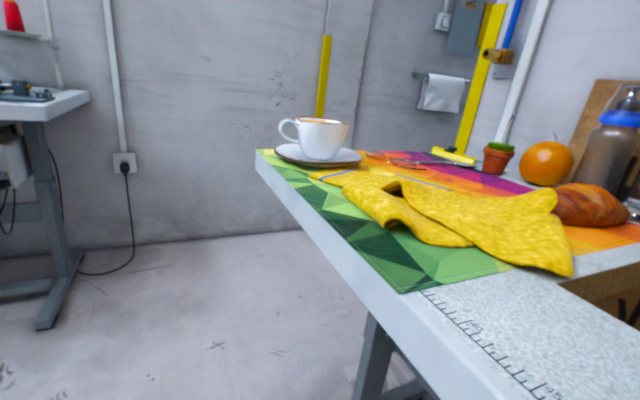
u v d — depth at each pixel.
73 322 1.116
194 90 1.460
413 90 1.947
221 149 1.611
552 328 0.214
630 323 0.550
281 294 1.382
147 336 1.094
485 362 0.180
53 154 1.336
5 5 1.052
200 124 1.526
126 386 0.919
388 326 0.245
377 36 1.721
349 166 0.570
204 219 1.715
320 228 0.354
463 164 0.673
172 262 1.517
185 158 1.557
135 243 1.614
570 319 0.225
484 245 0.304
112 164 1.439
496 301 0.236
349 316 1.298
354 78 1.738
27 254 1.437
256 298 1.340
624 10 0.550
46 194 1.129
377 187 0.392
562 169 0.548
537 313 0.228
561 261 0.272
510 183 0.581
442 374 0.196
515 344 0.196
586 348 0.200
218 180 1.665
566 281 0.277
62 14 1.186
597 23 0.586
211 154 1.600
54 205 1.162
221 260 1.577
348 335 1.199
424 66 1.914
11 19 1.066
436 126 2.130
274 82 1.592
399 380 1.038
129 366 0.980
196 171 1.602
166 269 1.460
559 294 0.254
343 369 1.054
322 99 1.704
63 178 1.383
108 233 1.543
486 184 0.555
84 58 1.259
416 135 2.089
